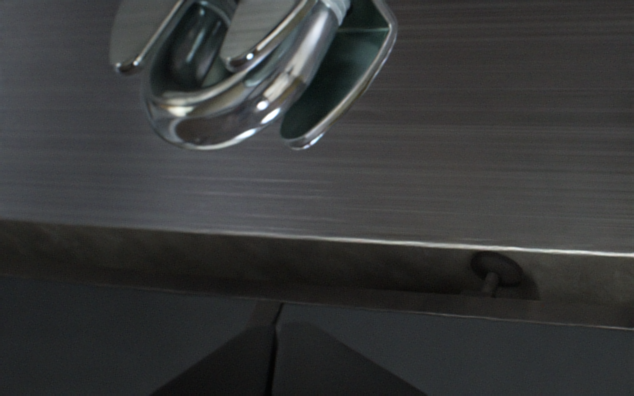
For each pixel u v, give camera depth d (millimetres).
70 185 247
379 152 211
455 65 190
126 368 2087
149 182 237
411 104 199
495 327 1910
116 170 238
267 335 91
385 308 1984
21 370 2159
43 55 218
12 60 222
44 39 214
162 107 151
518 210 211
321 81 157
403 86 197
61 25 210
